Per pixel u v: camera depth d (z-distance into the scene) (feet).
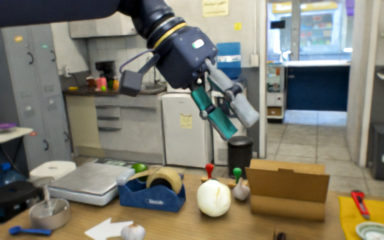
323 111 18.867
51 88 10.527
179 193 3.517
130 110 11.924
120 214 3.336
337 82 16.734
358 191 3.476
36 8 1.156
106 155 13.185
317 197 2.889
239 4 11.226
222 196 3.081
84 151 13.577
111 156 13.101
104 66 12.786
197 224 3.085
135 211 3.379
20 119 9.491
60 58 12.603
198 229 3.005
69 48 13.031
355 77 11.800
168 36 1.332
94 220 3.251
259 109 11.918
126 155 12.801
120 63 13.603
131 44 13.177
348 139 13.088
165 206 3.335
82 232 3.057
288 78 17.591
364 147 10.873
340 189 9.623
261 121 11.966
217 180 3.477
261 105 11.812
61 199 3.419
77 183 3.729
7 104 9.478
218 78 1.331
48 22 1.257
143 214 3.313
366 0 10.102
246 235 2.877
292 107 17.910
